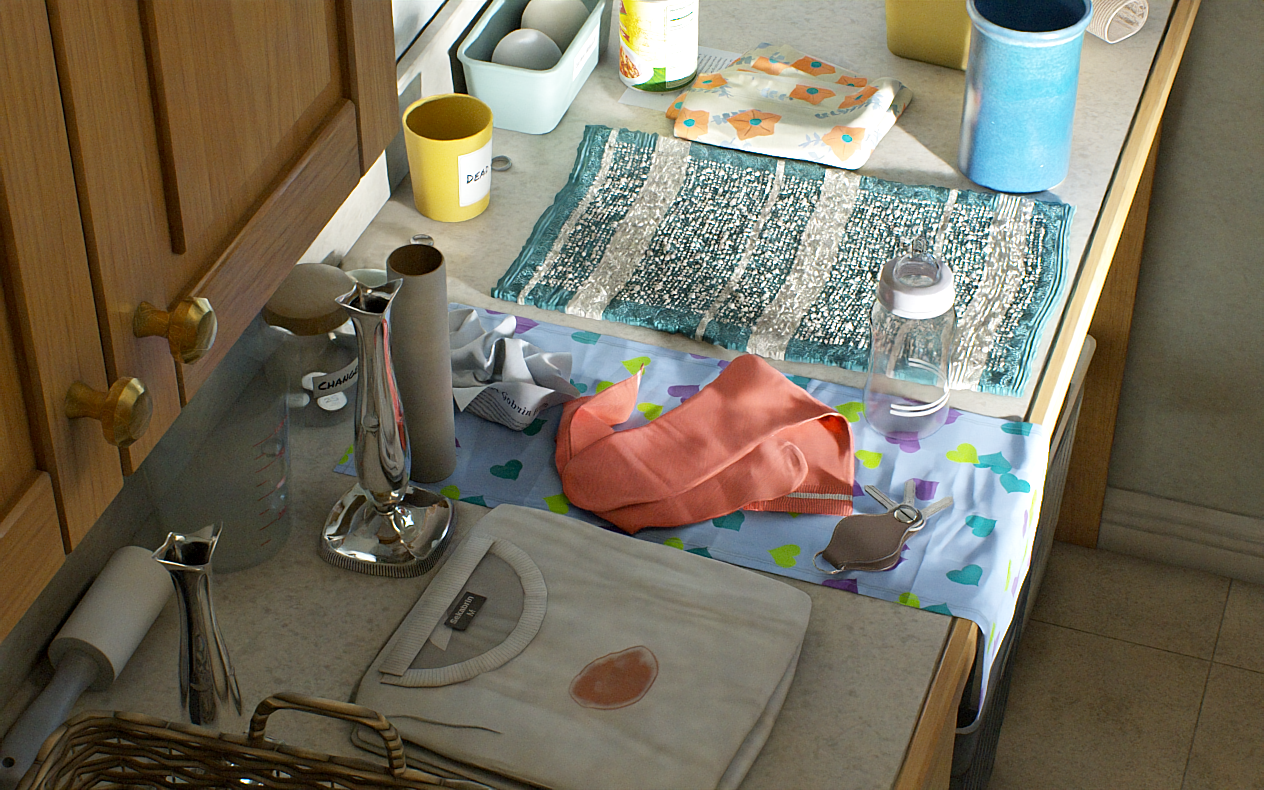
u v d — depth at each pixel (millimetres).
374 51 1367
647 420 2040
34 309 1070
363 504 1943
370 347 1809
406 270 1896
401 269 1892
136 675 1812
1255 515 3182
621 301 2156
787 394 2045
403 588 1885
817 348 2107
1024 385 2070
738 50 2494
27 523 1103
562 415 2013
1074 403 2992
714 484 1973
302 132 1318
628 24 2396
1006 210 2267
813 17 2545
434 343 1894
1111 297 3034
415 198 2266
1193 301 3023
